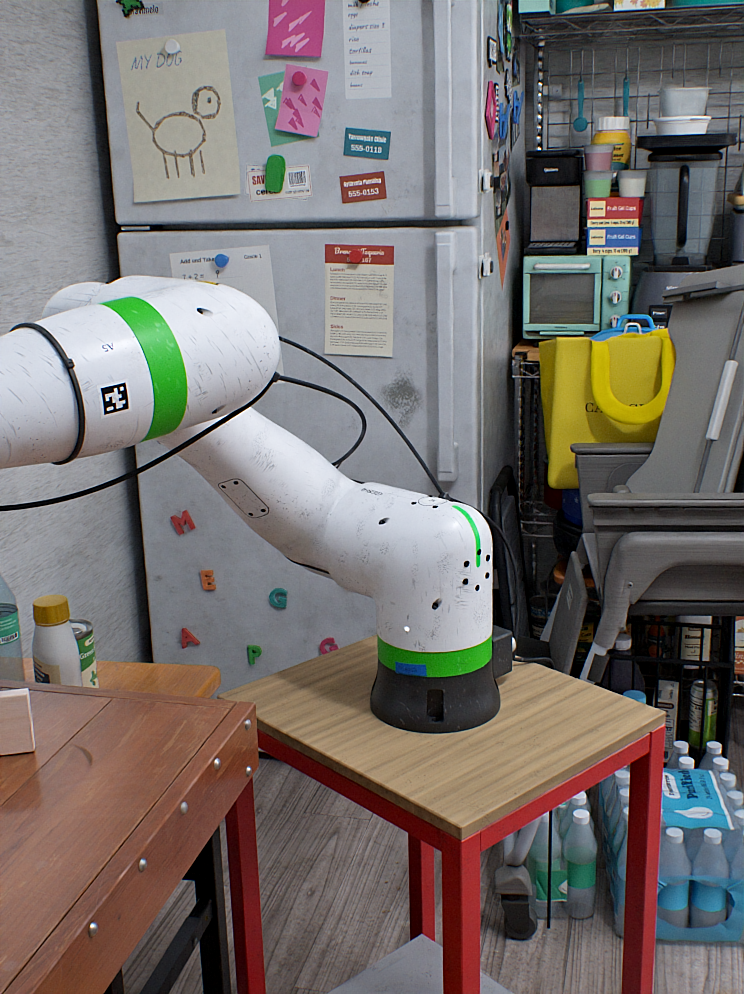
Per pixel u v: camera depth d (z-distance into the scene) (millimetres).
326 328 2300
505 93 2452
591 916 2102
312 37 2149
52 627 1466
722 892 1992
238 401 1026
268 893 2196
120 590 2561
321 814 2461
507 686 1414
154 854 958
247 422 1277
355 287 2262
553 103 2827
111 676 1713
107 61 2262
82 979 843
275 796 2536
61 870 909
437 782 1198
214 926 1815
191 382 968
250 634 2535
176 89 2243
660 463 2121
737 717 2837
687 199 2411
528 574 3096
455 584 1266
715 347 2050
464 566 1265
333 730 1315
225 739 1113
